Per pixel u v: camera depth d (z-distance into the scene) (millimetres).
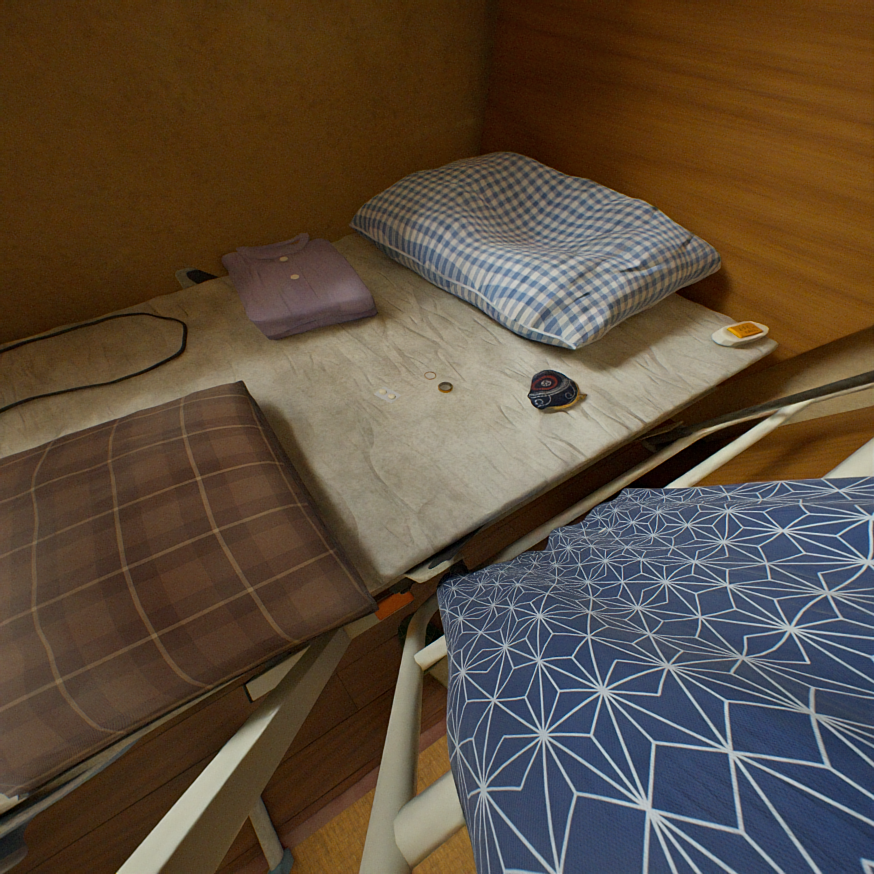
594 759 68
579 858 54
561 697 87
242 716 496
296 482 251
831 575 98
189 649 165
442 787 105
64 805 452
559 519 353
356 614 195
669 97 313
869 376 214
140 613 167
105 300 464
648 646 98
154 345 391
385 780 118
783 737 58
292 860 417
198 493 202
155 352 387
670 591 132
